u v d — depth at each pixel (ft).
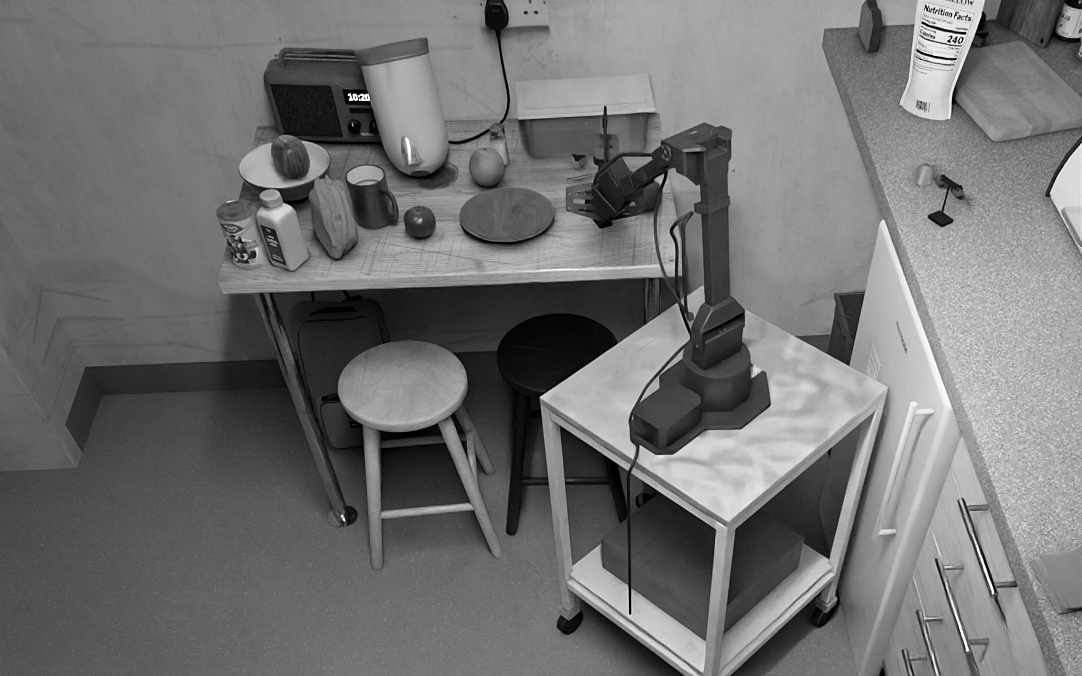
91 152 7.950
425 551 8.656
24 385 8.464
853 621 7.764
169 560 8.591
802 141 8.259
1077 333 5.570
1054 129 6.720
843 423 6.102
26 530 8.782
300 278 6.763
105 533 8.764
